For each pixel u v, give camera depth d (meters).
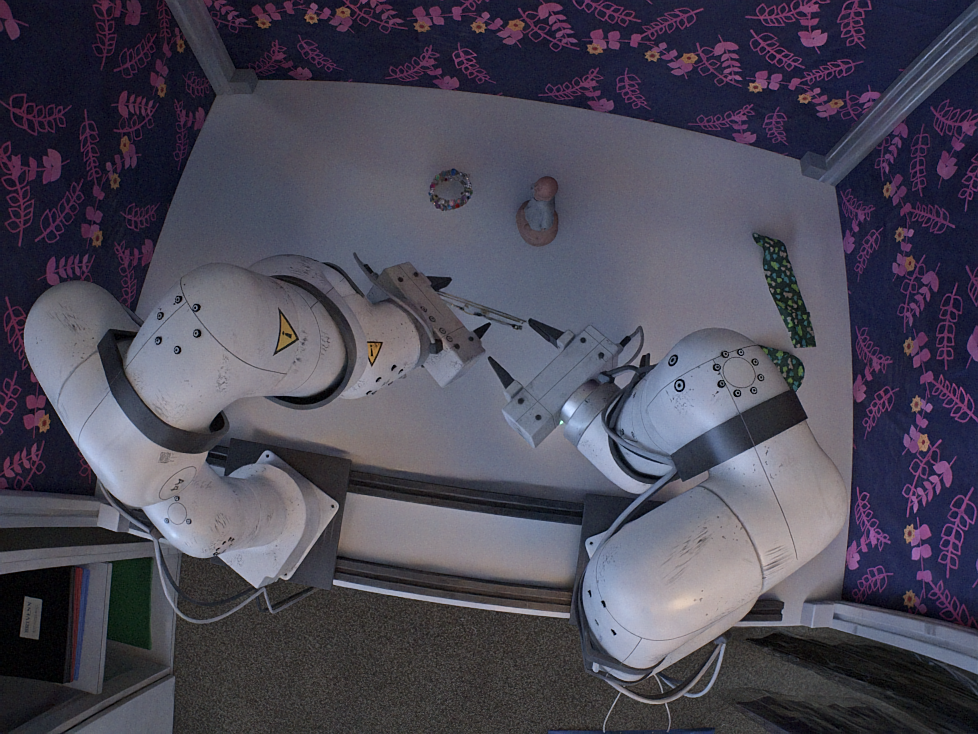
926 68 0.604
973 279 0.559
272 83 0.926
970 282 0.564
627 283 0.852
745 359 0.317
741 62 0.741
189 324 0.270
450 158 0.894
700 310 0.847
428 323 0.570
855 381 0.823
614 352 0.585
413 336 0.535
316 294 0.379
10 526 0.515
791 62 0.710
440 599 0.731
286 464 0.726
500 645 1.460
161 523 0.442
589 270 0.855
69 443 0.670
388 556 0.742
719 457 0.310
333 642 1.441
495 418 0.794
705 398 0.317
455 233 0.860
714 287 0.858
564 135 0.915
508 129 0.913
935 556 0.562
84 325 0.292
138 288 0.810
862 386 0.800
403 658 1.440
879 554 0.678
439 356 0.583
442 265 0.847
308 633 1.443
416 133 0.904
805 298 0.862
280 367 0.320
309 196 0.868
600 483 0.778
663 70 0.801
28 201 0.527
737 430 0.303
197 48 0.787
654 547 0.288
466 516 0.760
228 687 1.385
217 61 0.825
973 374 0.548
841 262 0.884
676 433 0.346
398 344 0.516
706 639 0.442
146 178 0.769
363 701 1.402
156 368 0.268
